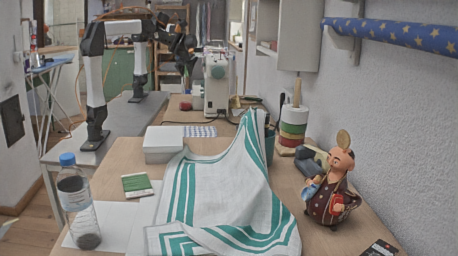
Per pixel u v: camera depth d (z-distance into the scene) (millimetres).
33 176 1932
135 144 880
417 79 471
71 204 406
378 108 612
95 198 598
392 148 556
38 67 2047
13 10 1555
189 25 4436
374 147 627
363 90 677
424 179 447
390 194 552
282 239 459
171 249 462
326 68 895
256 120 706
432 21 413
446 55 323
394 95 549
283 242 452
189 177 698
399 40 419
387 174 569
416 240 447
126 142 891
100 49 983
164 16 1193
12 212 1619
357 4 644
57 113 3446
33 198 1866
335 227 525
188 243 487
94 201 586
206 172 718
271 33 1267
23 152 1802
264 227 522
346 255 461
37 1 4073
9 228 1515
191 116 1490
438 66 410
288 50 923
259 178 539
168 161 772
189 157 801
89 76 1005
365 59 660
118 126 1273
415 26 374
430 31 339
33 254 1357
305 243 498
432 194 421
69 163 400
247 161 614
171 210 579
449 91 387
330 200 511
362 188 672
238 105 1647
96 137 1079
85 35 983
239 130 749
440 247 383
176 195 632
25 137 1837
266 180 536
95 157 978
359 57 689
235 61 3181
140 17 4344
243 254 470
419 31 362
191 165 735
